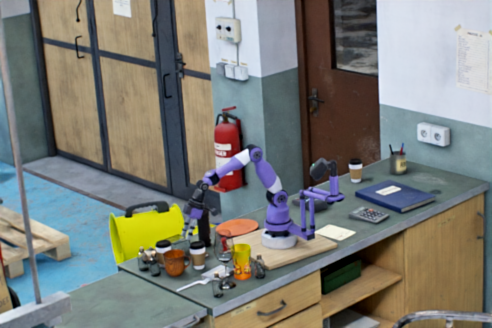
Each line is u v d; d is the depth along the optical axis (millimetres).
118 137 8211
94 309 4136
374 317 5105
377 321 5065
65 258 6953
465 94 5173
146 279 4355
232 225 4819
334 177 4114
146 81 7744
